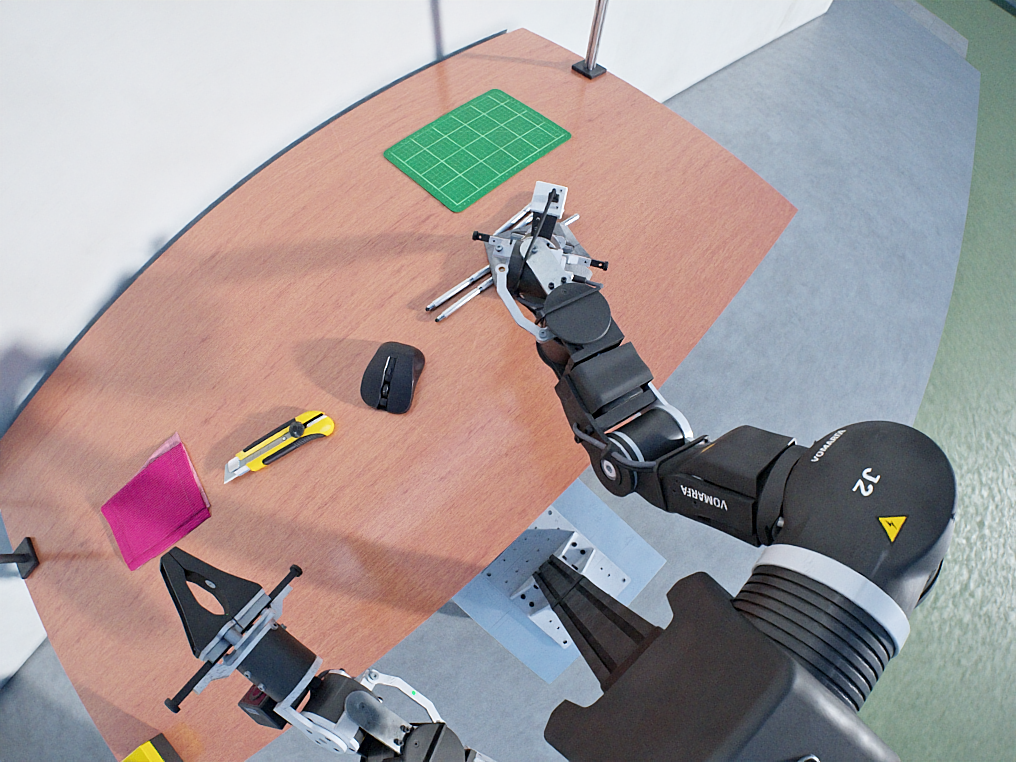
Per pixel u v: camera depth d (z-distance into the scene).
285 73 0.624
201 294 0.638
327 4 0.564
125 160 0.503
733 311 1.541
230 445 0.560
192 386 0.587
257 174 0.723
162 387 0.585
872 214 1.777
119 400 0.575
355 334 0.617
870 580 0.142
